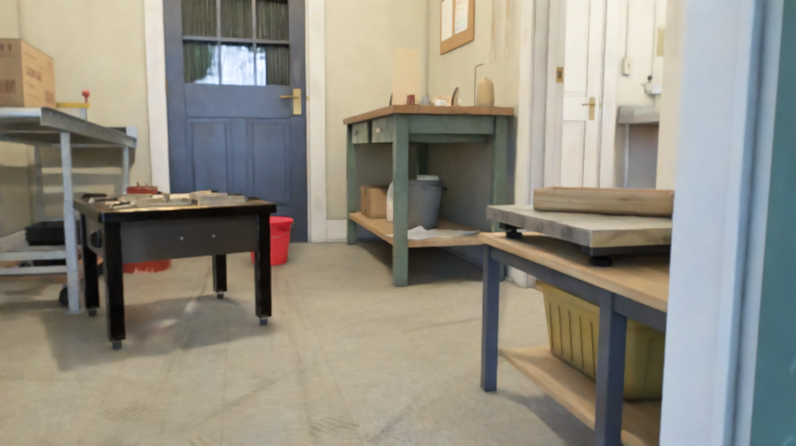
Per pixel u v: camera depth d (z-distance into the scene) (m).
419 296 2.772
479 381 1.757
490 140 3.342
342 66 4.258
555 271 1.298
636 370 1.305
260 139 4.188
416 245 2.967
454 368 1.861
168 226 2.072
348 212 4.224
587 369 1.468
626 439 1.154
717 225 0.533
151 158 4.011
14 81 2.193
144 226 2.028
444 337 2.168
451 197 3.981
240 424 1.476
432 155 4.351
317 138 4.254
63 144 2.392
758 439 0.435
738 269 0.502
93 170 3.954
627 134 4.746
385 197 3.894
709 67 0.538
